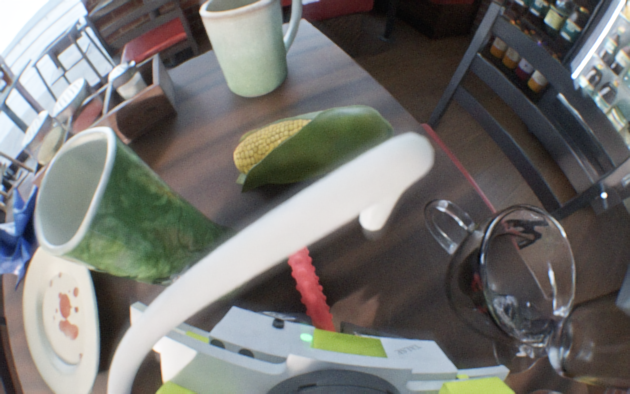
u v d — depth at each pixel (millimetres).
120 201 64
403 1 1648
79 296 160
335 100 279
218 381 67
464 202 224
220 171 235
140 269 83
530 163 405
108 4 511
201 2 1463
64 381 101
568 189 1090
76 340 137
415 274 194
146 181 80
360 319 178
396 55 1524
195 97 285
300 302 184
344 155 190
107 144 77
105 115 205
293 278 192
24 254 148
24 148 142
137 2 1122
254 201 221
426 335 171
